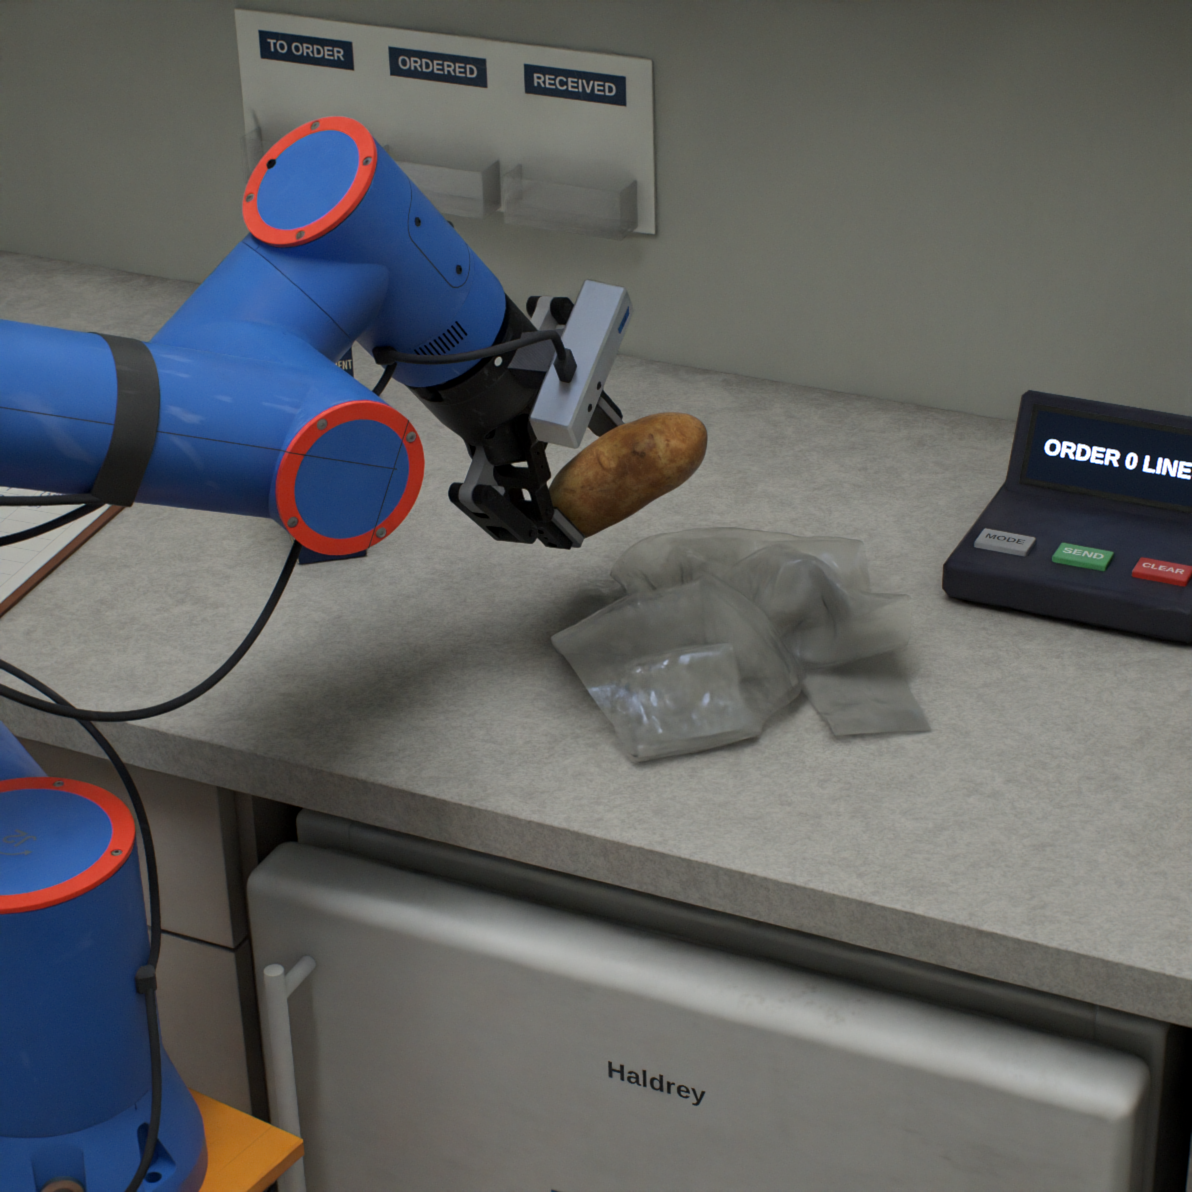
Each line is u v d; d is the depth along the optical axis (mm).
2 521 1896
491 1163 1702
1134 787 1585
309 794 1640
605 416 1675
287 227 1446
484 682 1705
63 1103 1422
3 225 2319
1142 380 1943
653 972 1589
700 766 1617
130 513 1910
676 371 2083
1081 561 1745
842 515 1879
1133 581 1728
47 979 1385
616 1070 1621
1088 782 1591
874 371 2030
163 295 2234
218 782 1667
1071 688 1679
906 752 1623
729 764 1618
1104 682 1684
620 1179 1661
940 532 1854
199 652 1745
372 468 1377
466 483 1593
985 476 1922
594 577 1814
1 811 1435
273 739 1655
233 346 1424
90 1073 1421
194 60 2162
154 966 1436
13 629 1777
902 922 1496
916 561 1821
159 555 1857
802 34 1934
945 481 1917
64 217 2287
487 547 1854
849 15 1913
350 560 1844
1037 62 1871
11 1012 1391
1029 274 1943
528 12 2018
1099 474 1813
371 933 1657
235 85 2156
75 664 1737
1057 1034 1549
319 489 1366
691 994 1576
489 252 2126
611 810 1580
